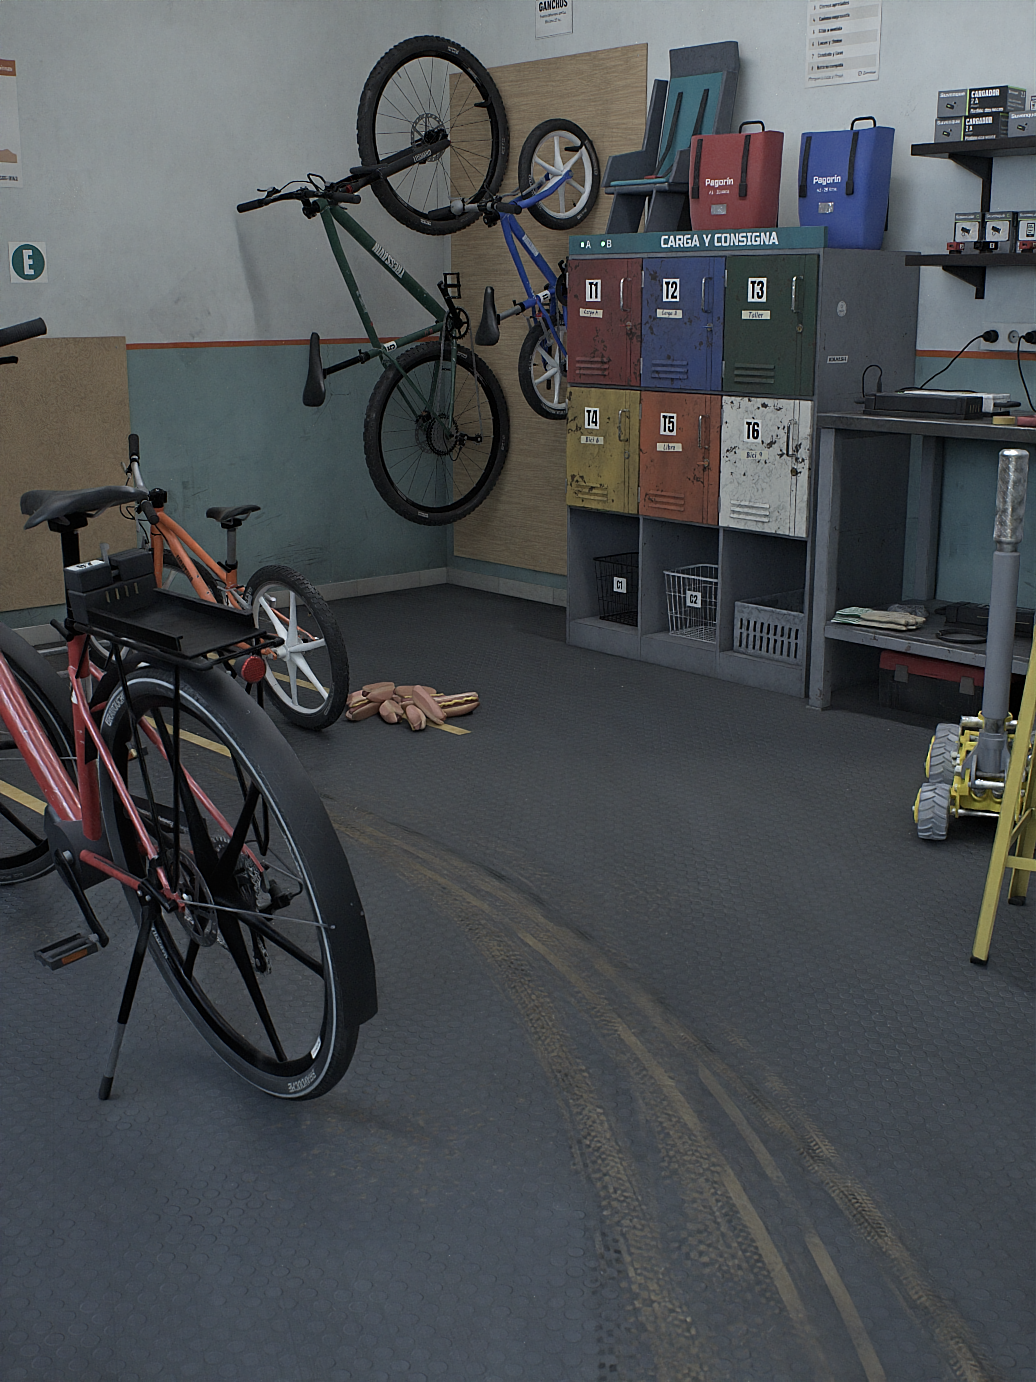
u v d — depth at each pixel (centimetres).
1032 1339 194.0
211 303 608.5
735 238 496.2
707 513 521.9
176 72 581.2
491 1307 200.9
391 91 644.7
